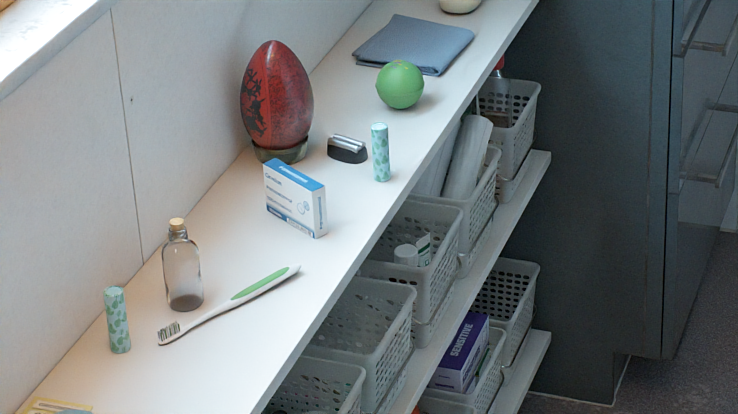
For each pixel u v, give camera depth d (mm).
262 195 2051
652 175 2699
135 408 1699
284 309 1839
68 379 1745
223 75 2070
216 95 2058
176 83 1953
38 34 1686
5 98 1616
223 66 2067
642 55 2611
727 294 3208
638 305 2818
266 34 2177
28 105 1656
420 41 2376
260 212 2017
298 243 1954
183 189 2004
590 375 2915
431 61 2316
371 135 2044
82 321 1812
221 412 1688
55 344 1763
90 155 1784
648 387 2974
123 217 1871
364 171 2091
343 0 2419
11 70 1619
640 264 2781
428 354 2276
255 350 1776
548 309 2883
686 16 2589
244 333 1803
